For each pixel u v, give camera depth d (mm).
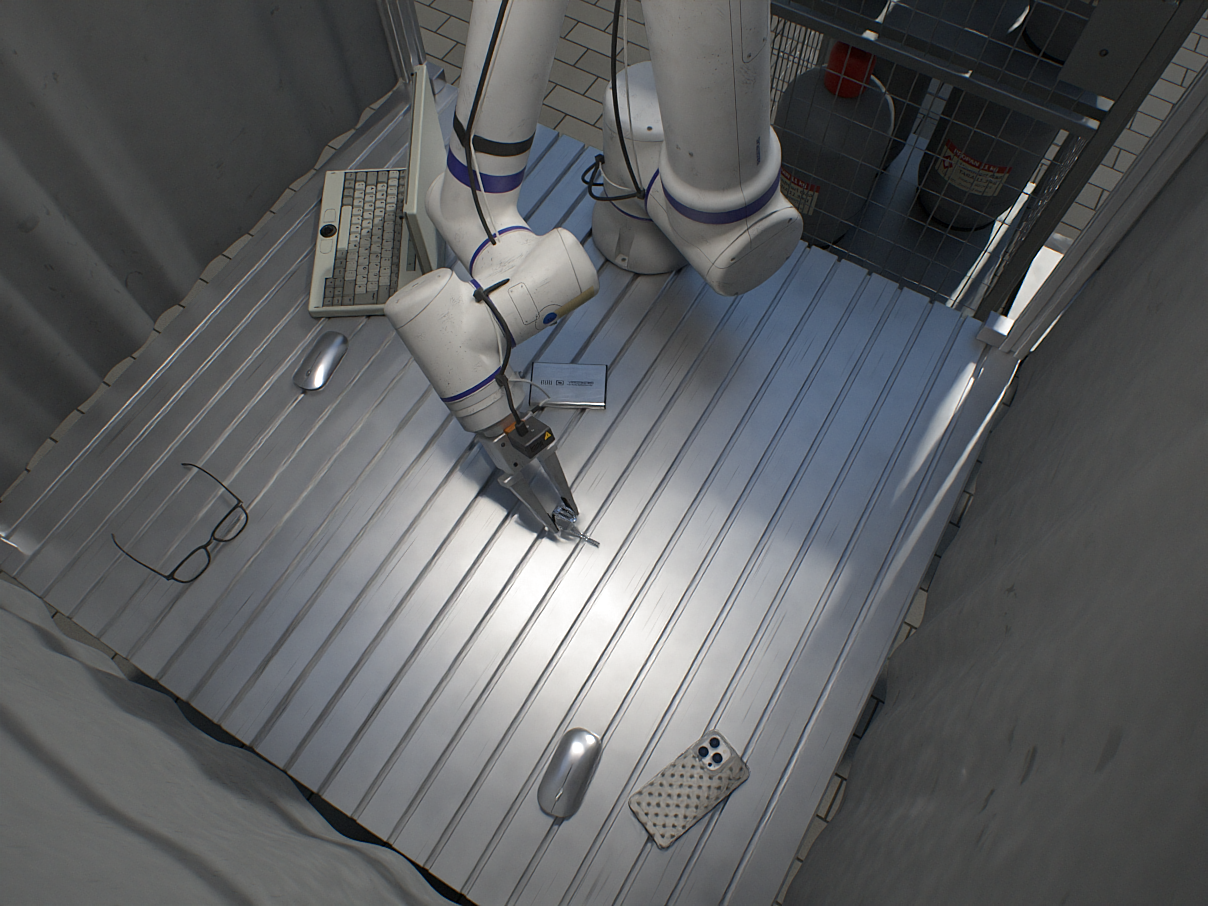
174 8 1127
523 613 1173
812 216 2307
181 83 1192
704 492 1264
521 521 1231
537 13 874
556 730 1108
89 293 1220
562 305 1067
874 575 1197
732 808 1067
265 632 1161
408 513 1236
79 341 1257
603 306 1390
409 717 1114
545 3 869
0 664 720
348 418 1301
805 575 1197
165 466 1266
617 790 1076
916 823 716
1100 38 1458
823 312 1386
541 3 867
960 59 1695
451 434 1290
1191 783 377
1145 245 988
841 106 2058
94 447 1280
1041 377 1149
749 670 1141
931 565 2098
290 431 1292
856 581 1194
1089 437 809
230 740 1918
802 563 1205
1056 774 520
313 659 1150
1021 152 2189
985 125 2153
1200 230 792
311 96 1445
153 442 1283
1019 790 559
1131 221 1050
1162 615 482
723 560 1206
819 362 1359
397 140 1544
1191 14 1356
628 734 1106
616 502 1244
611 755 1094
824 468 1267
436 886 1793
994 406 1313
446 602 1181
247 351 1352
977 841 566
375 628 1164
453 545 1215
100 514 1233
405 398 1316
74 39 1036
